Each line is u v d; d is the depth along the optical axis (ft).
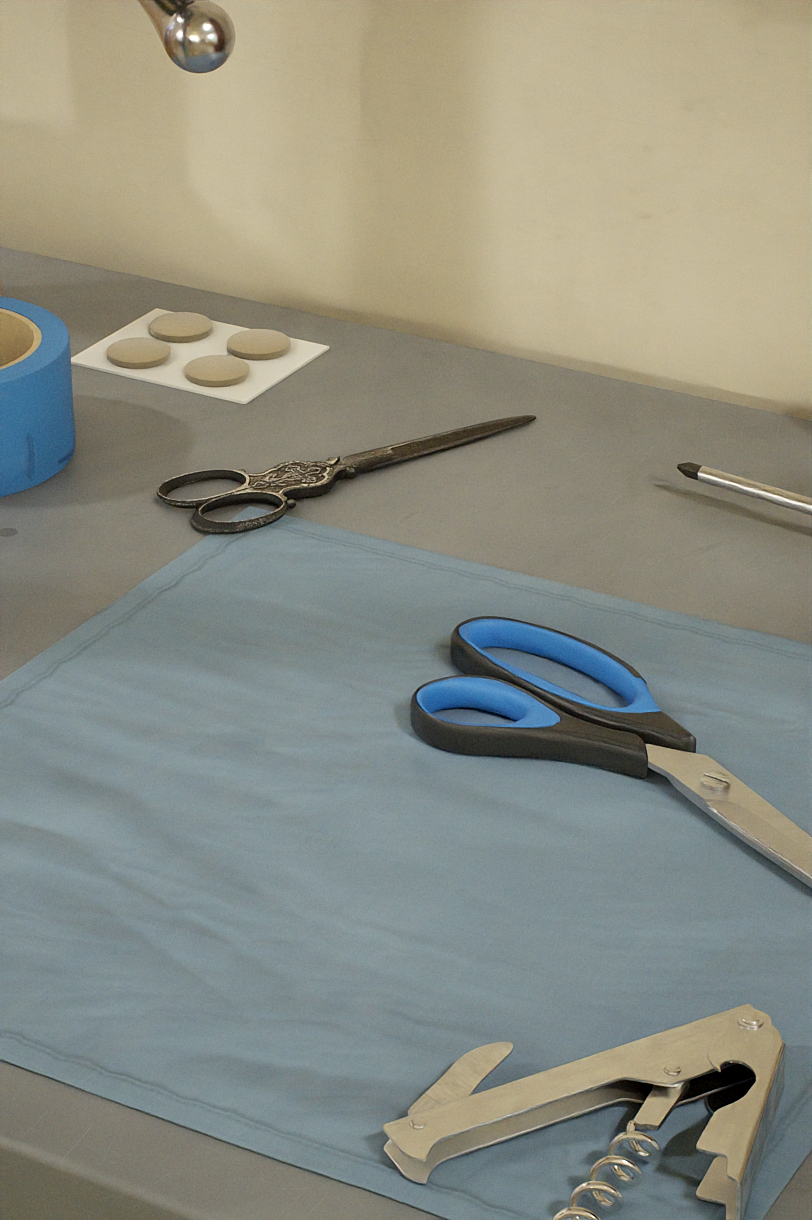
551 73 4.110
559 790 3.132
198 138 4.450
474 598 3.526
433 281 4.347
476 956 2.854
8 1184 2.619
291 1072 2.686
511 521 3.722
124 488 3.802
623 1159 2.505
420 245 4.333
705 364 4.179
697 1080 2.649
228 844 3.032
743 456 3.902
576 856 3.015
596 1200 2.510
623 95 4.069
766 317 4.101
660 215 4.117
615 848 3.029
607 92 4.080
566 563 3.617
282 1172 2.562
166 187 4.517
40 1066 2.692
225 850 3.022
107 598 3.527
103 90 4.501
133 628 3.453
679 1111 2.638
